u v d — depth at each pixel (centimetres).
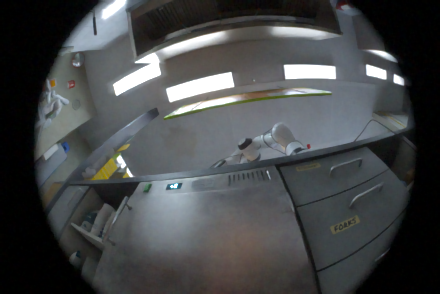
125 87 219.3
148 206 41.1
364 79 191.8
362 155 40.0
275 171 45.7
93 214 51.4
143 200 43.9
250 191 40.2
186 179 51.5
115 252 24.7
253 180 47.8
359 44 145.1
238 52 201.9
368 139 44.9
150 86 229.8
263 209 33.8
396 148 43.7
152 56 143.6
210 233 30.6
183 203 40.7
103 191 63.3
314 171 42.3
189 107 197.4
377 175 29.3
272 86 240.6
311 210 30.7
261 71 217.4
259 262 22.1
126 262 22.6
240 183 44.6
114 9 72.4
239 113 271.4
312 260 20.0
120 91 222.4
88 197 56.7
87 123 262.3
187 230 32.1
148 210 39.5
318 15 121.1
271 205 34.2
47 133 101.8
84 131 274.5
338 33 101.4
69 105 157.9
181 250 27.0
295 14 136.6
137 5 89.0
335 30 107.5
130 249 26.5
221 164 106.8
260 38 175.1
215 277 20.6
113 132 292.6
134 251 26.1
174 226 33.5
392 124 166.6
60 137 137.8
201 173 53.1
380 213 18.8
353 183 31.9
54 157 135.2
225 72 218.6
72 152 240.6
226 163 107.8
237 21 155.9
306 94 139.1
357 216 22.8
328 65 189.8
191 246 27.9
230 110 268.7
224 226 31.8
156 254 25.9
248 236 28.1
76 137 259.9
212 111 270.2
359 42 141.7
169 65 211.7
